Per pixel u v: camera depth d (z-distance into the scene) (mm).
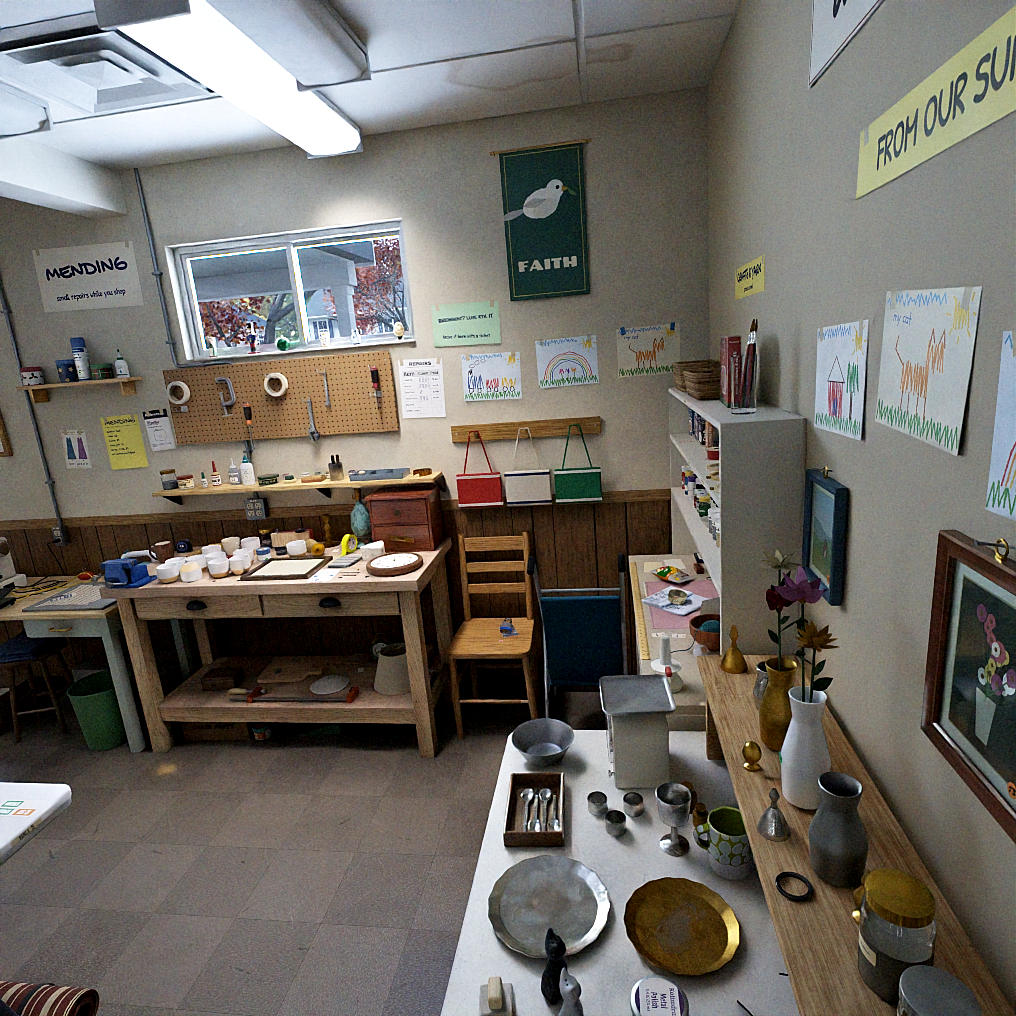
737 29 2031
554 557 3191
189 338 3243
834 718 1410
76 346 3190
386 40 2005
